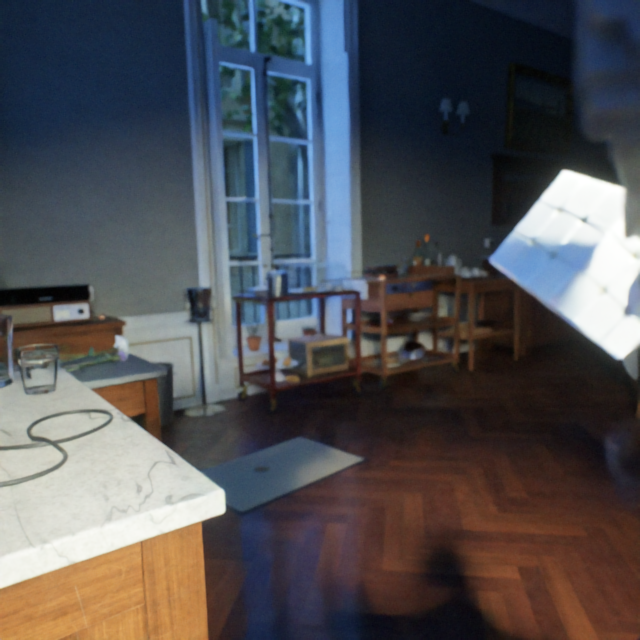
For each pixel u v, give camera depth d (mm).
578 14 137
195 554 623
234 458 2819
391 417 3429
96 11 3191
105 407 963
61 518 562
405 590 1704
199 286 3749
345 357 3985
